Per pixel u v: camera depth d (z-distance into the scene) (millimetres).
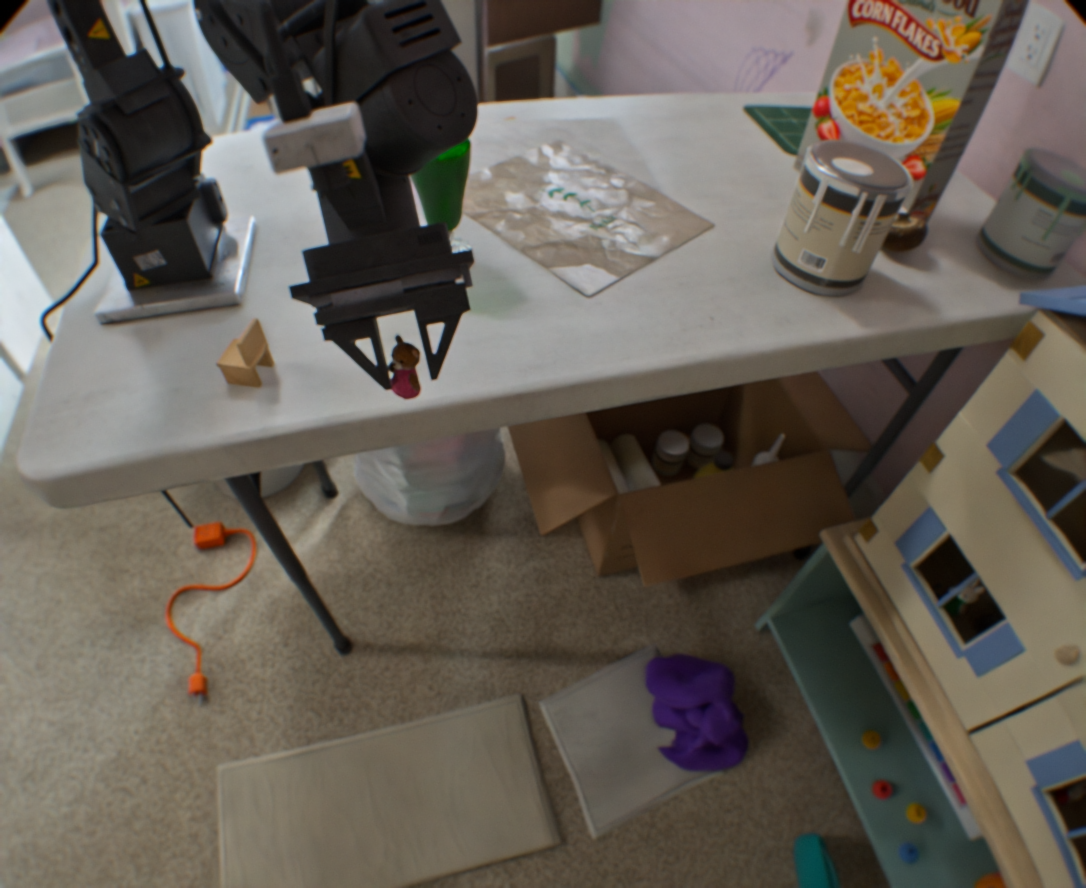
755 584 1240
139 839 899
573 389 533
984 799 670
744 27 1333
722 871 924
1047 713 581
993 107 806
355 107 234
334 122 215
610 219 682
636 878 916
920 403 881
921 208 695
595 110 876
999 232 670
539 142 795
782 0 1184
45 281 1761
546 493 1073
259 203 687
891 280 649
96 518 1258
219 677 1074
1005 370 575
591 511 1183
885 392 1181
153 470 468
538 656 1130
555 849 938
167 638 1110
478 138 797
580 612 1187
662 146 812
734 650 1153
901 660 779
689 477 1388
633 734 1043
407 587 1202
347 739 1021
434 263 337
